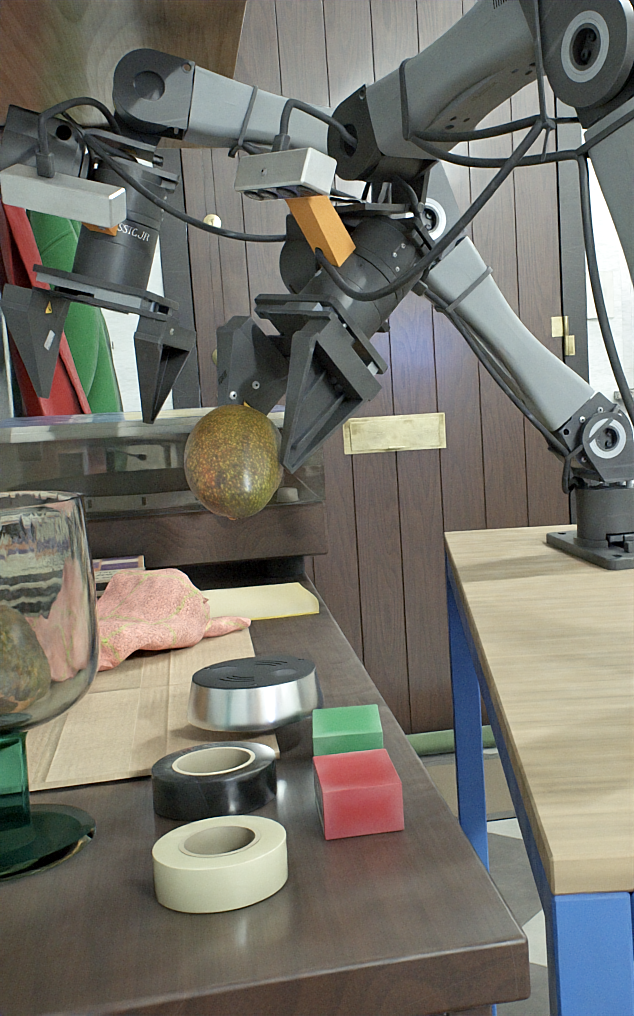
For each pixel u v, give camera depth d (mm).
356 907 475
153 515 1167
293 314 864
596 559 1118
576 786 556
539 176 3090
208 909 478
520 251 3097
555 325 3130
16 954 459
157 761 606
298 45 2948
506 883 2344
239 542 1183
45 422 1272
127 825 575
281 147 874
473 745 1378
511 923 455
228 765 619
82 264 1019
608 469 1137
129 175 983
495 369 1146
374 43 2983
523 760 594
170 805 578
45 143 923
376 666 3115
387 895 484
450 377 3089
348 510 3066
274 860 491
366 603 3096
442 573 3128
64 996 426
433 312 3066
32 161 993
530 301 3113
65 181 934
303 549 1196
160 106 1018
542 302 3120
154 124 1029
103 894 503
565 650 806
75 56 1135
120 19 1023
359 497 3069
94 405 2332
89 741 693
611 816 519
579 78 704
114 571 1053
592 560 1129
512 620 905
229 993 425
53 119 1002
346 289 834
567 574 1080
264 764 591
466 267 1097
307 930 459
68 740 698
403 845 531
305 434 851
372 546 3086
